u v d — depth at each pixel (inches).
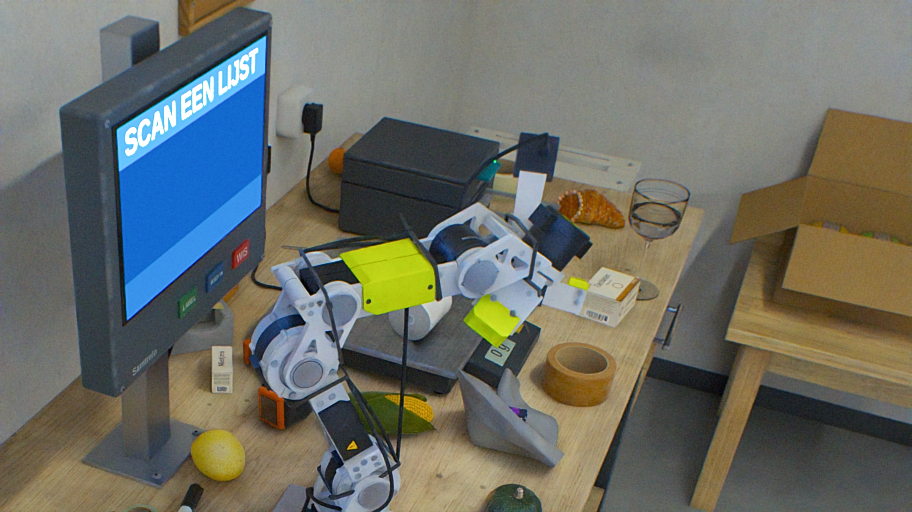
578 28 117.45
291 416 62.93
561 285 50.70
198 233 52.24
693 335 131.58
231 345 70.28
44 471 59.78
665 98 117.95
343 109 93.47
